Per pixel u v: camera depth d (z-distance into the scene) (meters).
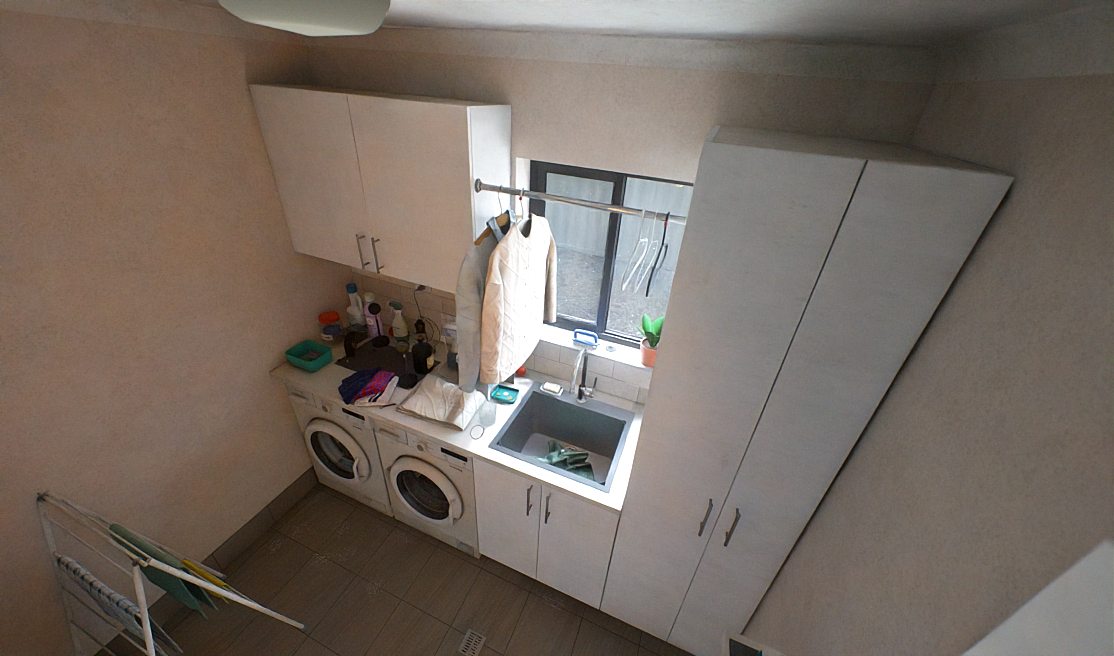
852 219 0.887
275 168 1.895
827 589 1.097
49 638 1.547
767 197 0.929
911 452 0.887
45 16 1.203
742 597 1.562
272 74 1.819
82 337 1.438
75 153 1.322
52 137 1.269
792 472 1.230
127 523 1.698
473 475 1.920
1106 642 0.302
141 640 1.849
